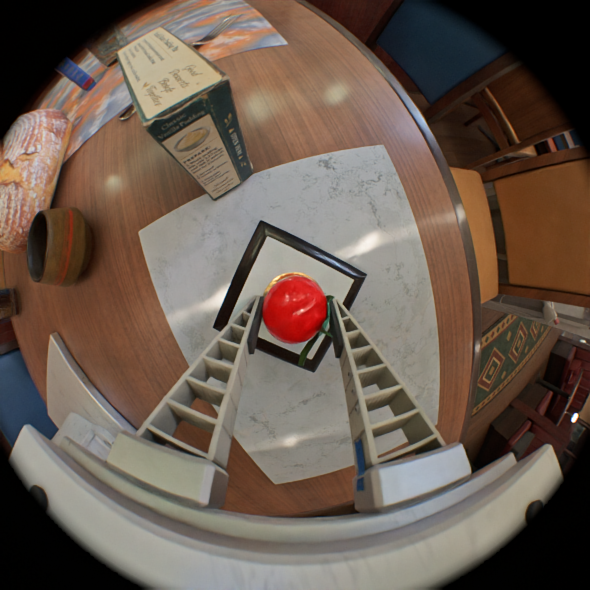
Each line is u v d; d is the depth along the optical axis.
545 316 0.329
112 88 0.087
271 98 0.113
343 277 0.113
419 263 0.138
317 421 0.156
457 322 0.149
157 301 0.134
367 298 0.140
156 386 0.145
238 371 0.059
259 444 0.158
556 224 0.183
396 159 0.125
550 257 0.229
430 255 0.138
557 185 0.136
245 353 0.069
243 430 0.154
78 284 0.127
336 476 0.174
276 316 0.079
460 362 0.157
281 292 0.080
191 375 0.055
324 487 0.177
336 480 0.175
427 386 0.157
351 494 0.185
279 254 0.110
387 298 0.141
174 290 0.133
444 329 0.149
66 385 0.129
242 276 0.114
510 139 0.379
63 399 0.132
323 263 0.115
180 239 0.128
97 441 0.127
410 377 0.154
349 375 0.059
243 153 0.091
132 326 0.136
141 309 0.135
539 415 0.740
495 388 1.111
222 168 0.091
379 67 0.105
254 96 0.112
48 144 0.058
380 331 0.145
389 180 0.127
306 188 0.127
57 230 0.075
